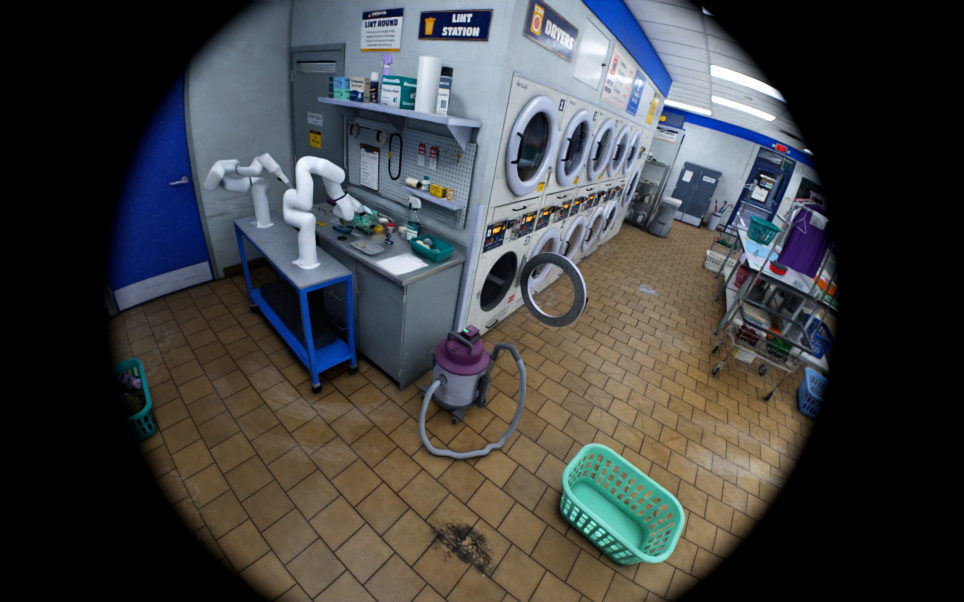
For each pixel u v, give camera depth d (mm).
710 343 3370
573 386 2508
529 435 2062
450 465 1805
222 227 2782
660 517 1522
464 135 1767
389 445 1849
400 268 1824
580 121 2481
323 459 1700
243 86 2395
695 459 2041
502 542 1486
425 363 2329
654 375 2766
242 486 1474
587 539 1539
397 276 1745
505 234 2370
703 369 2943
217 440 1645
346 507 1509
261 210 2109
